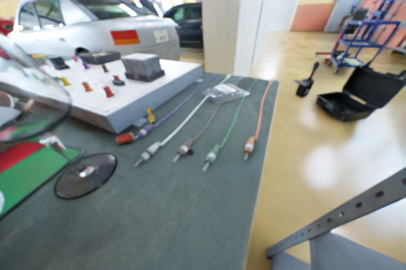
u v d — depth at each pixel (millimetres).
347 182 1010
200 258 125
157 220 150
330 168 1106
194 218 150
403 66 3086
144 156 208
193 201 164
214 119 296
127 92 310
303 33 9138
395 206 877
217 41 1665
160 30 2224
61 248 134
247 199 164
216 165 204
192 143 241
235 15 1436
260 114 300
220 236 137
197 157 216
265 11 2669
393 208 868
